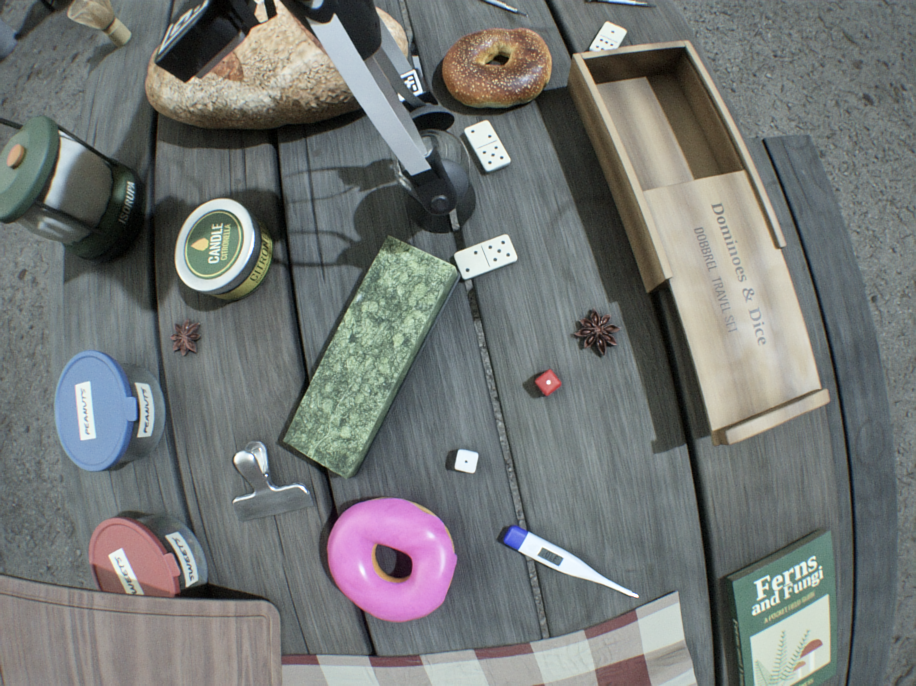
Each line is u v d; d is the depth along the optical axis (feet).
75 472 2.447
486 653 1.248
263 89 1.242
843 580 2.091
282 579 1.310
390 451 1.331
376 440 1.337
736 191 1.191
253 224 1.264
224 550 1.329
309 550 1.315
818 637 1.122
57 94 4.558
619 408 1.304
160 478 1.365
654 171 1.350
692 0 4.066
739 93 3.919
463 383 1.338
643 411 1.299
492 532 1.291
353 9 0.650
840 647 2.033
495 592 1.272
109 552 1.130
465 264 1.345
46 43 4.786
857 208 3.728
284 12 1.178
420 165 0.949
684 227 1.190
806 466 1.245
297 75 1.215
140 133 1.513
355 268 1.391
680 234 1.188
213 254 1.261
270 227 1.423
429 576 1.168
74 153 1.076
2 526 3.962
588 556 1.267
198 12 0.585
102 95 1.563
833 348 2.246
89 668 0.791
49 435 4.014
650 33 1.422
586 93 1.266
